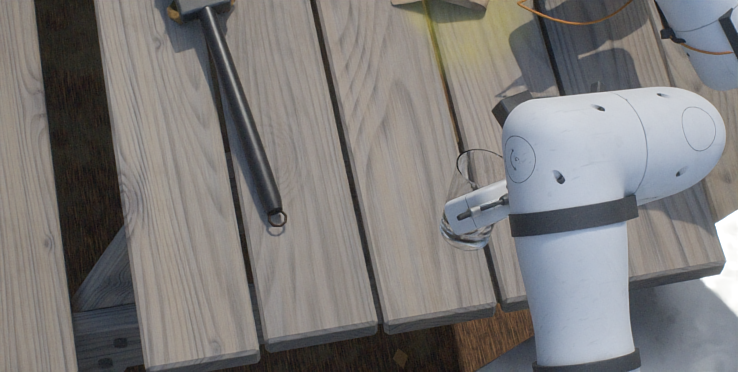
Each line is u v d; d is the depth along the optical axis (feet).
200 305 7.165
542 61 7.748
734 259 7.855
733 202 8.569
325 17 7.852
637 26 7.842
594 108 5.321
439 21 7.847
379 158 7.503
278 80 7.692
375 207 7.388
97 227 10.065
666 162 5.402
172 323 7.125
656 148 5.366
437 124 7.586
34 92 8.850
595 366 5.204
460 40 7.799
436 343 9.729
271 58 7.747
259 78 7.697
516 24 7.842
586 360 5.220
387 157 7.505
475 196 5.913
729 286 7.790
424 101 7.642
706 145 5.489
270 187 7.334
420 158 7.504
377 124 7.584
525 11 7.877
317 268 7.250
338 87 7.675
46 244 8.433
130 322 8.374
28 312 8.257
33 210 8.522
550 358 5.276
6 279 8.340
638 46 7.790
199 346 7.076
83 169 10.250
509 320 9.800
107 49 7.766
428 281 7.222
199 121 7.589
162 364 7.037
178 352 7.063
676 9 7.053
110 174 10.235
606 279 5.230
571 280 5.213
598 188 5.221
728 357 7.623
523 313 9.821
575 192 5.200
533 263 5.268
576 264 5.206
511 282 7.224
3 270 8.363
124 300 8.397
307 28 7.826
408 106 7.629
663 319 7.710
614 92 5.453
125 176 7.455
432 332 9.761
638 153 5.325
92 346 8.472
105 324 8.367
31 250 8.416
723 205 8.561
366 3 7.890
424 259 7.271
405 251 7.288
